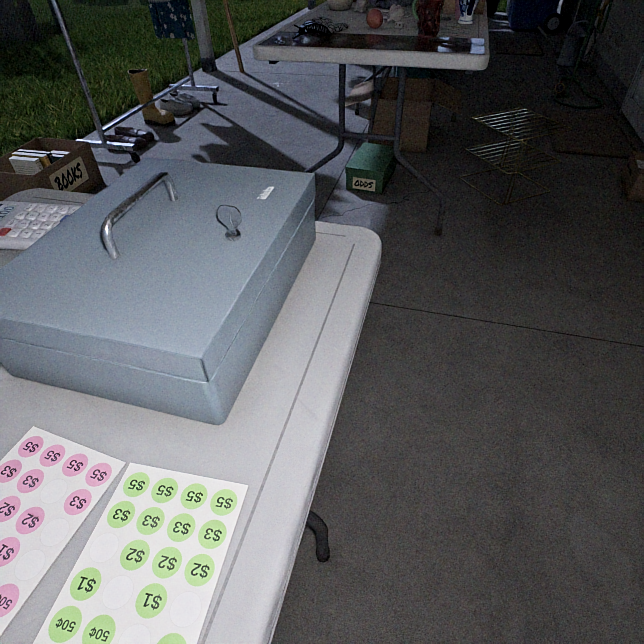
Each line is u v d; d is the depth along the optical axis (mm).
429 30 1411
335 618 891
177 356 314
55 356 364
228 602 277
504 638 858
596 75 3644
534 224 1959
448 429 1209
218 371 341
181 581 285
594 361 1372
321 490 1091
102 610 274
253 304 393
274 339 446
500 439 1182
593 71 3733
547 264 1742
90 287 368
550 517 1027
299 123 2932
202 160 2537
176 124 2981
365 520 1035
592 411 1238
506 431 1199
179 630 265
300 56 1392
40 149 2321
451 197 2152
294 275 502
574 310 1544
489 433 1196
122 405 391
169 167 536
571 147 2528
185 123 2990
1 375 419
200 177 513
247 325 385
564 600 902
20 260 399
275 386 403
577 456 1139
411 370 1364
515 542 989
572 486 1081
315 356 428
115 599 278
